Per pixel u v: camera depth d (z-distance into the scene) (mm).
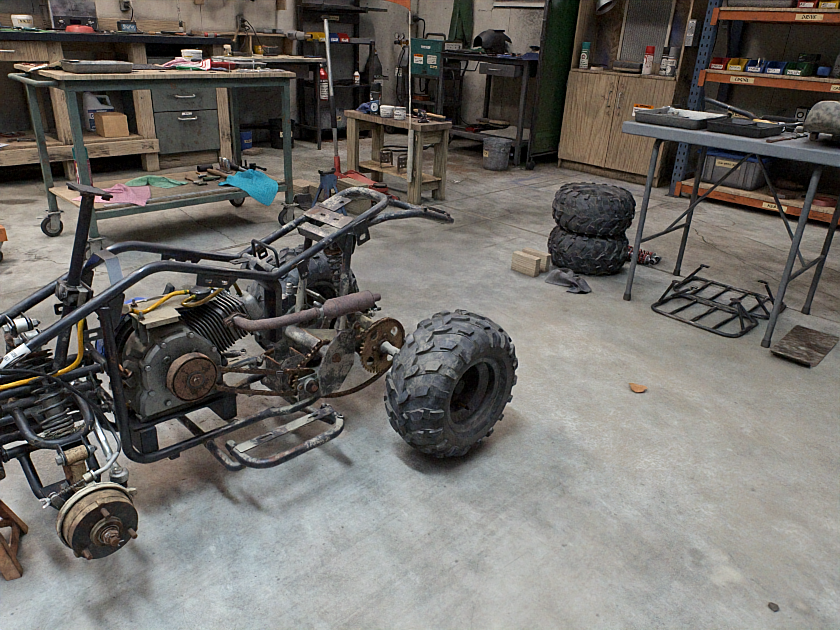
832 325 2639
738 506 1574
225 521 1440
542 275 3013
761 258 3423
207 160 4910
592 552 1409
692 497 1597
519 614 1250
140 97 4364
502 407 1712
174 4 4962
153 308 1349
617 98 4929
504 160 5191
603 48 5217
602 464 1702
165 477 1567
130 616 1201
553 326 2491
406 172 4255
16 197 3786
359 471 1625
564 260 3042
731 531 1492
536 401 1977
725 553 1426
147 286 2654
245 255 1543
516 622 1232
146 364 1325
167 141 4592
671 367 2228
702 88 4375
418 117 3966
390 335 1848
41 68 2658
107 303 1200
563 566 1368
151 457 1377
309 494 1536
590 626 1232
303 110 6027
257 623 1201
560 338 2396
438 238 3462
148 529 1406
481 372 1676
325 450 1697
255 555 1353
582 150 5255
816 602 1313
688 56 4593
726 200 4430
